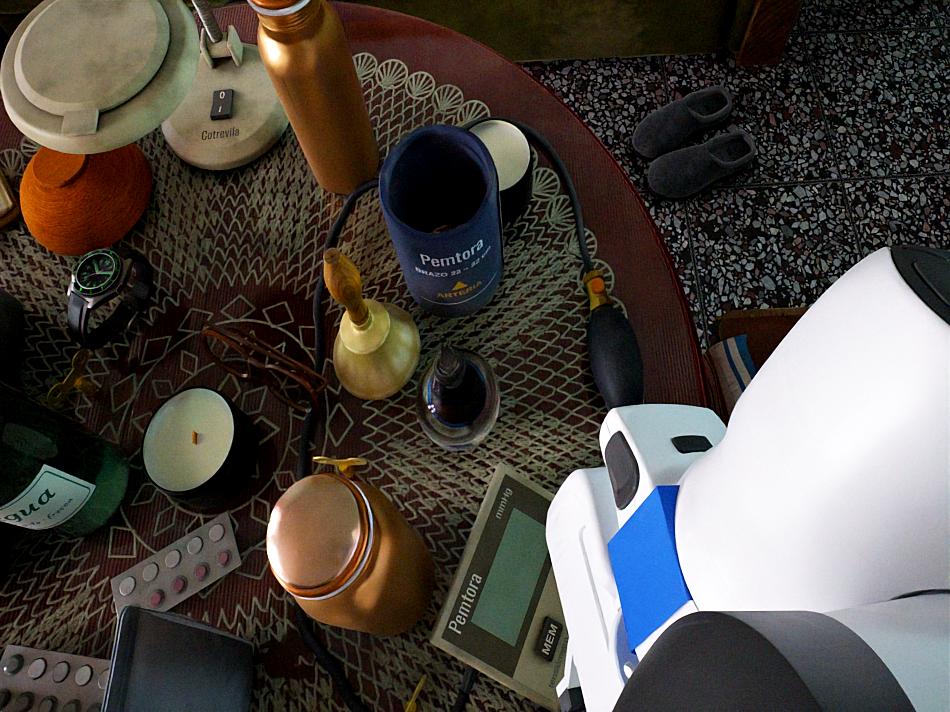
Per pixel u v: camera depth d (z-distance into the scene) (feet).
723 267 5.053
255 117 2.333
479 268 1.965
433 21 4.945
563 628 1.734
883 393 0.614
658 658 0.512
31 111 1.516
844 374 0.648
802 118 5.621
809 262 5.099
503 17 4.983
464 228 1.774
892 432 0.609
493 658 1.666
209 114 2.330
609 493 1.171
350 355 1.953
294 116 2.000
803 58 5.874
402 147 1.874
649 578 0.881
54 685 1.719
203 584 1.822
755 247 5.129
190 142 2.283
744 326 3.263
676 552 0.841
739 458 0.760
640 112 5.574
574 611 1.219
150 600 1.791
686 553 0.826
